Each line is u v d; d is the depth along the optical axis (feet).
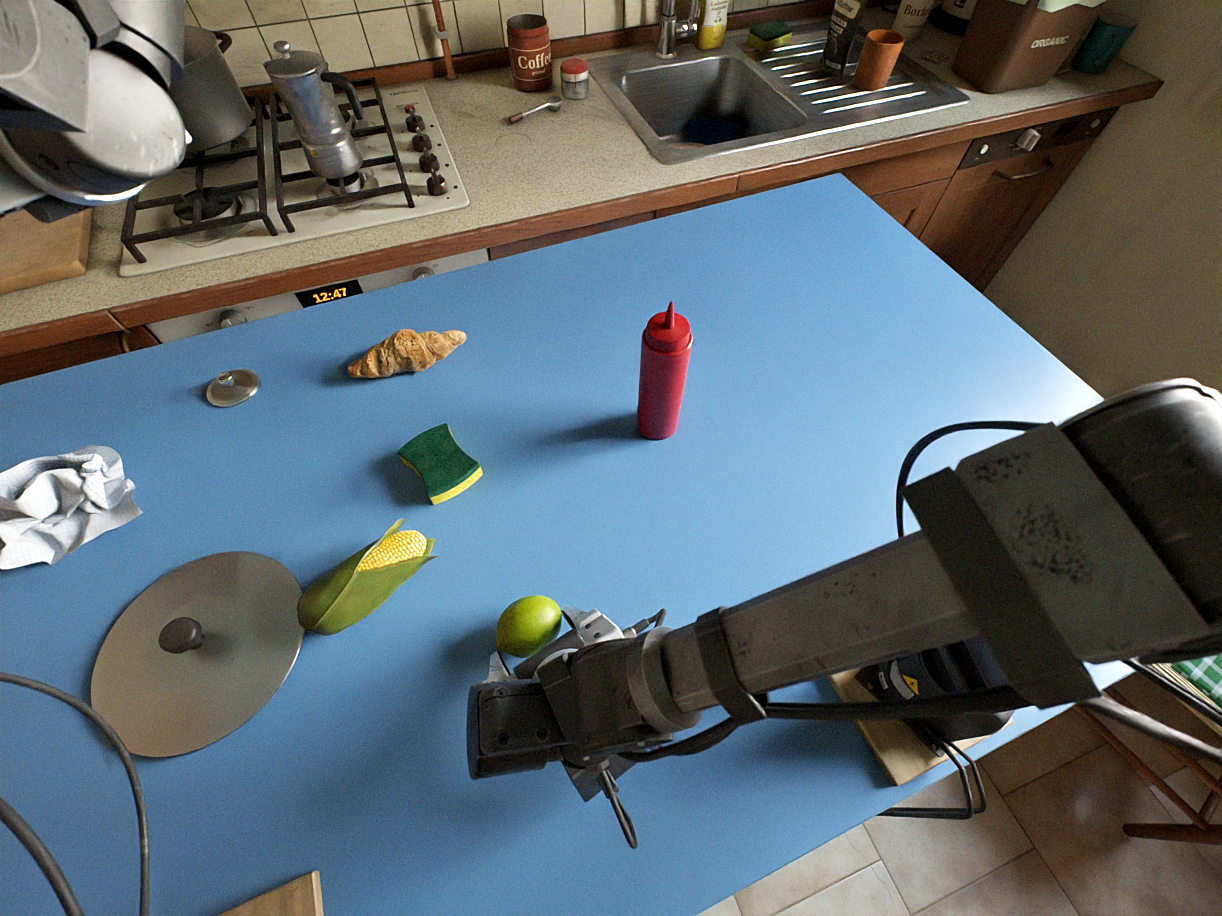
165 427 2.349
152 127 0.868
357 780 1.633
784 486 2.188
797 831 1.564
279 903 1.447
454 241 3.093
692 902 1.478
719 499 2.155
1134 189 4.477
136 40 0.820
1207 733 4.281
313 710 1.738
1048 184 4.841
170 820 1.579
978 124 3.781
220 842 1.551
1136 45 4.202
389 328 2.677
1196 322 4.354
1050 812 3.998
